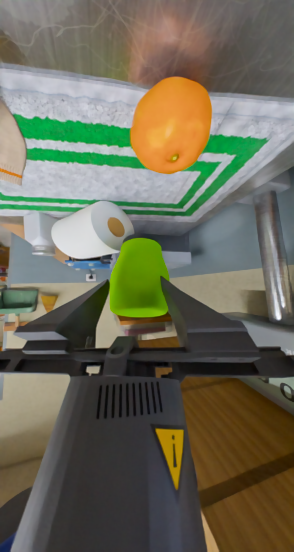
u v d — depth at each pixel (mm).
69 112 115
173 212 279
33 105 110
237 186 207
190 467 50
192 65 94
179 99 87
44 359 94
